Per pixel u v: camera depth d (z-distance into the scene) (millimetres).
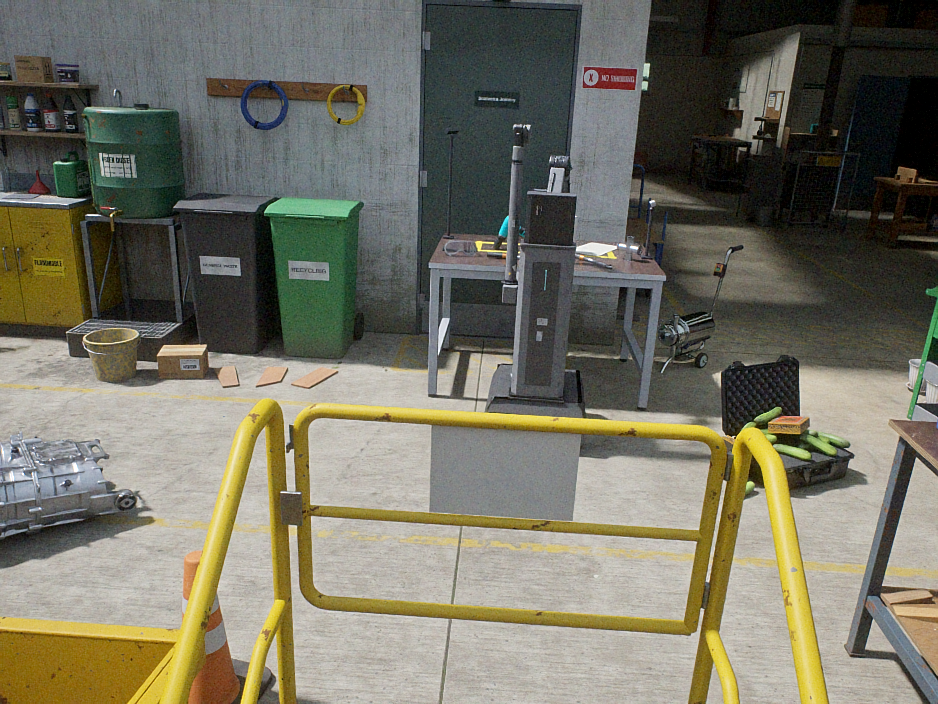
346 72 4686
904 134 16044
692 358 4861
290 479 3274
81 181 4776
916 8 15418
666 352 5093
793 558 1266
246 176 4931
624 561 2807
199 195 4641
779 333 5615
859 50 11700
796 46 11784
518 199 3404
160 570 2640
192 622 1203
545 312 3412
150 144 4432
